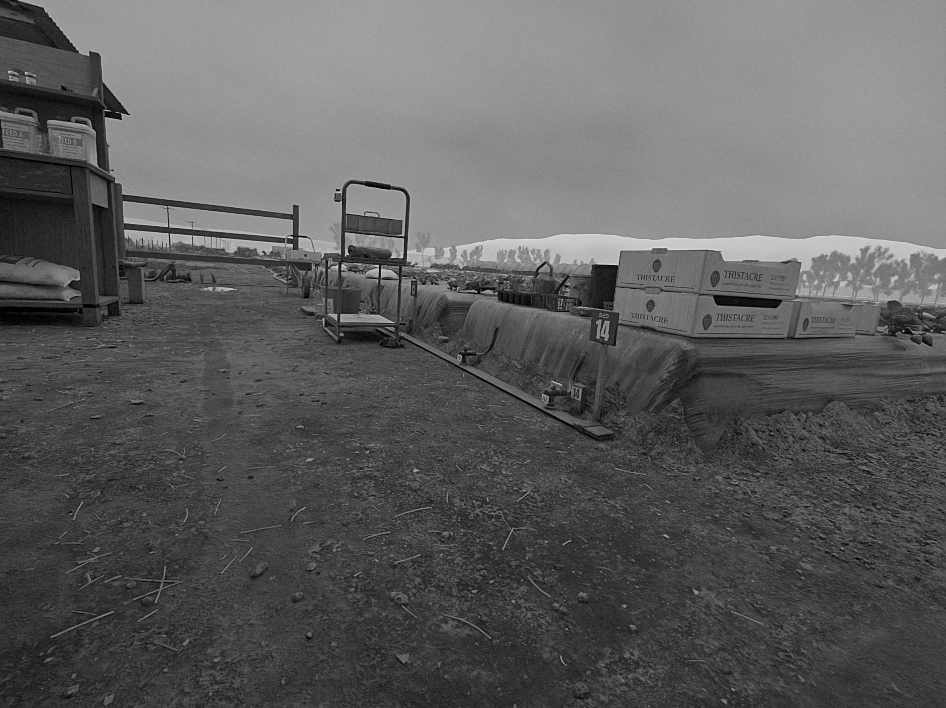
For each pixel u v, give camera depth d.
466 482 0.946
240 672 0.480
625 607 0.619
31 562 0.621
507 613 0.592
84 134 2.464
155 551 0.660
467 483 0.942
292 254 5.031
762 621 0.612
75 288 2.717
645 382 1.303
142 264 3.629
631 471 1.066
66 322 2.469
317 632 0.539
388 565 0.668
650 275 1.422
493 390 1.709
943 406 1.832
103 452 0.962
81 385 1.401
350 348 2.323
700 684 0.506
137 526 0.716
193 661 0.488
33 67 2.465
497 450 1.133
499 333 2.057
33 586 0.579
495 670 0.506
